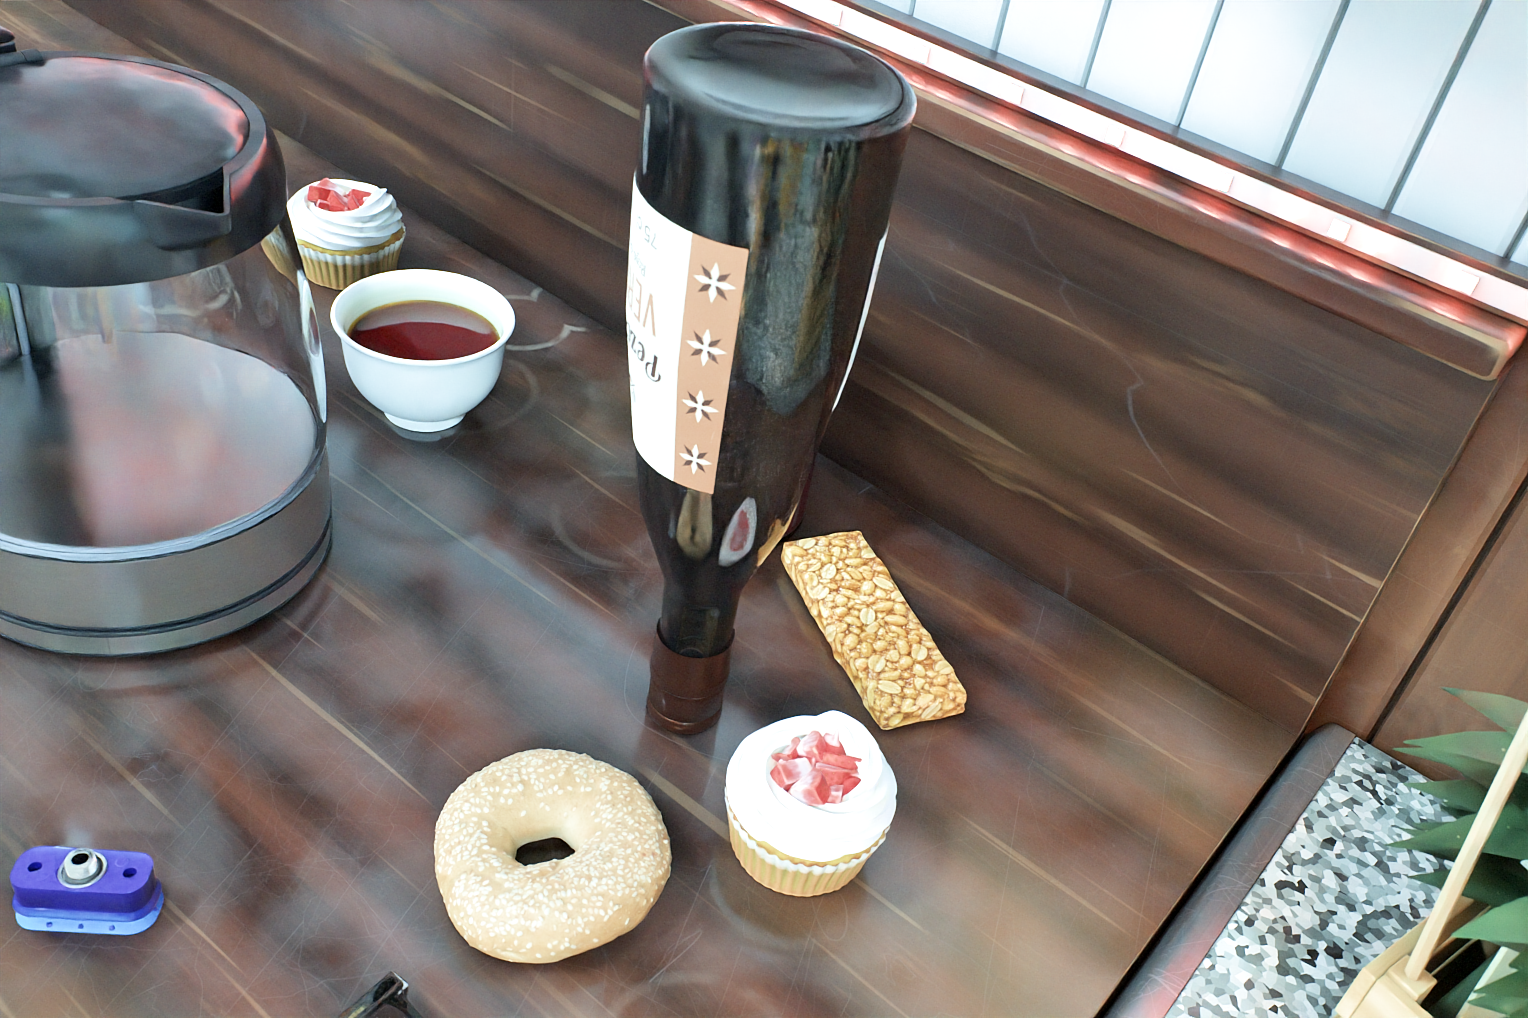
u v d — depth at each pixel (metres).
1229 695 0.681
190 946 0.503
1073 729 0.649
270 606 0.624
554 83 0.795
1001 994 0.536
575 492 0.728
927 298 0.694
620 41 0.751
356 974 0.503
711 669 0.589
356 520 0.687
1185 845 0.606
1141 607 0.692
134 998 0.485
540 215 0.849
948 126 0.633
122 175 0.504
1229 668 0.675
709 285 0.447
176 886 0.520
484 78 0.829
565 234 0.842
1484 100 0.527
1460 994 0.477
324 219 0.814
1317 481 0.607
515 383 0.795
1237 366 0.607
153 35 1.029
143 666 0.597
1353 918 0.584
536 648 0.638
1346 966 0.564
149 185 0.503
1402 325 0.545
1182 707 0.672
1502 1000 0.419
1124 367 0.642
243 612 0.612
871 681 0.634
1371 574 0.609
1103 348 0.644
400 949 0.513
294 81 0.947
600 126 0.786
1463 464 0.586
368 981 0.502
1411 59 0.536
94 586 0.569
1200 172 0.588
